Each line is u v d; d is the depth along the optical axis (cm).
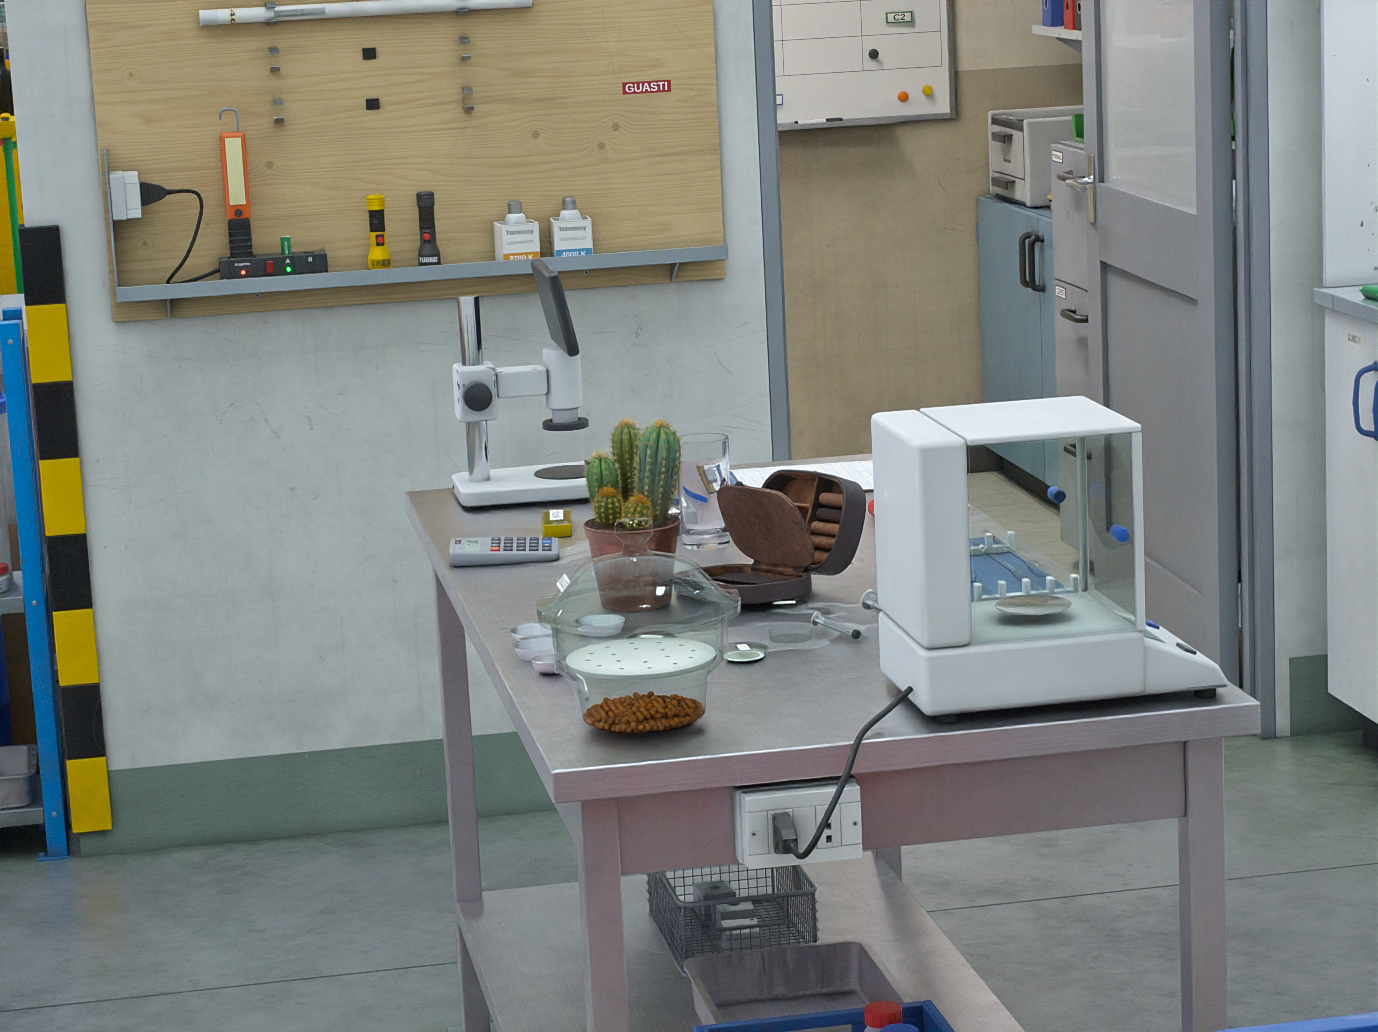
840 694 340.3
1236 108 605.0
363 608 583.2
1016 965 500.9
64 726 575.9
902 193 885.4
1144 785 332.7
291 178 564.9
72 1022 496.4
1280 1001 479.7
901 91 878.6
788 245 882.3
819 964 426.0
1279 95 596.8
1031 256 824.8
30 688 636.1
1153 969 496.1
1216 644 628.8
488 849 574.7
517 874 559.4
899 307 891.4
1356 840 555.1
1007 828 330.8
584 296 579.8
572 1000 429.2
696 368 586.1
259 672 581.8
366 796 589.9
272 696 583.1
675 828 324.1
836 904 463.5
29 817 579.5
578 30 569.3
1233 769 601.5
